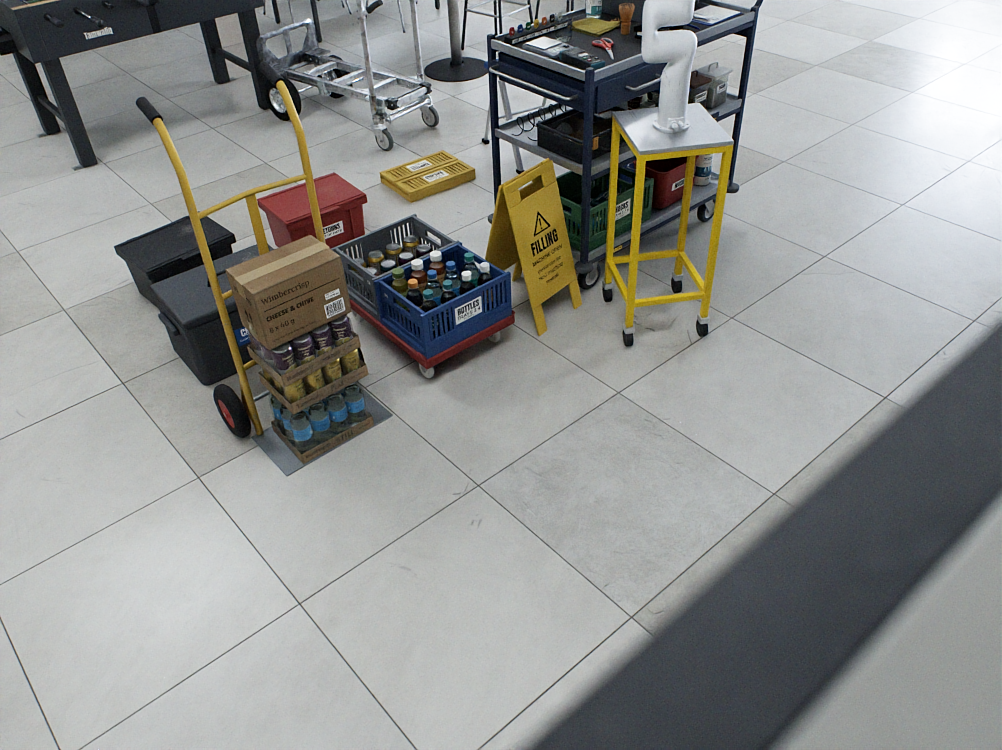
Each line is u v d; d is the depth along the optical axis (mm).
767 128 4688
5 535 2588
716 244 2971
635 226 2868
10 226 4131
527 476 2699
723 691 207
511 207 3024
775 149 4478
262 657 2225
